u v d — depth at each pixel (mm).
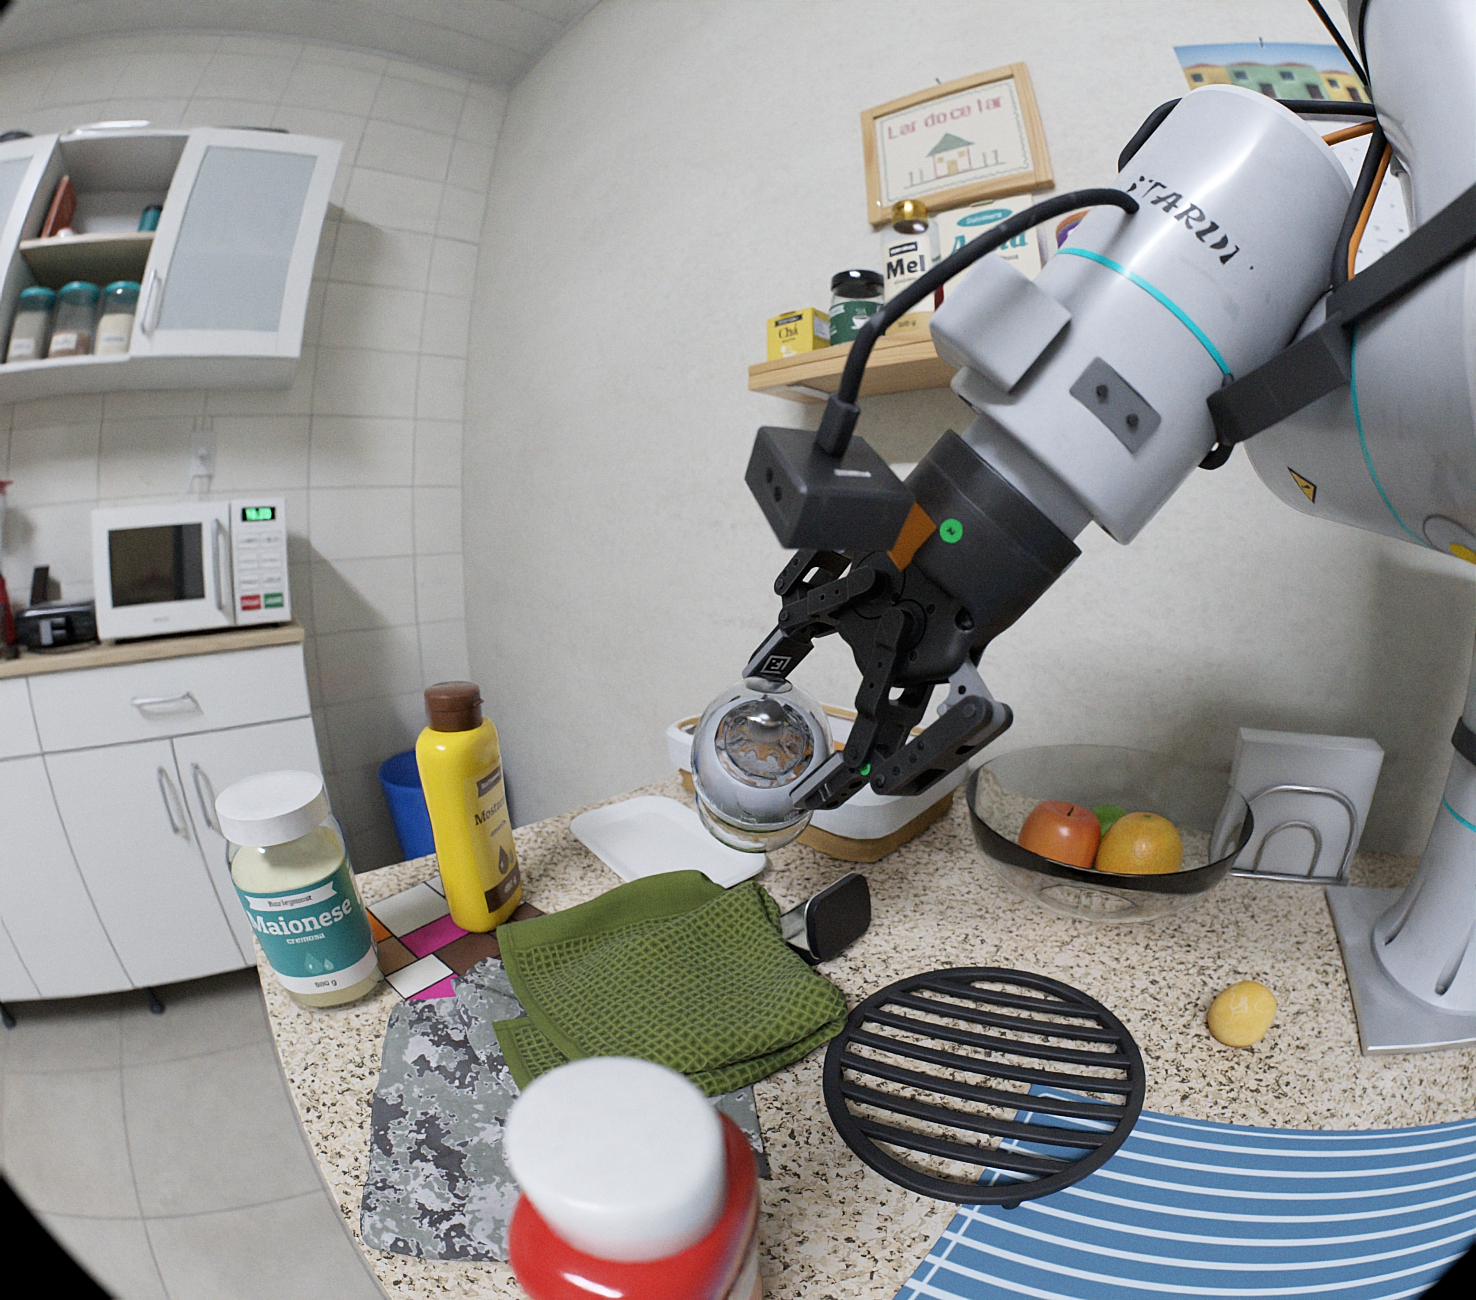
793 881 466
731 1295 66
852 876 378
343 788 1368
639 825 550
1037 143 504
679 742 624
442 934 352
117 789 620
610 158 1056
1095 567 555
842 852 493
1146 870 348
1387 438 98
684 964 321
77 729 558
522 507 1351
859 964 355
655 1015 272
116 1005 529
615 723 1150
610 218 1059
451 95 1318
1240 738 398
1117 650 544
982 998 291
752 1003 284
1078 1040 253
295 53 858
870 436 722
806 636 304
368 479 1400
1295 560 412
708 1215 68
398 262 1354
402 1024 249
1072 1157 169
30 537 622
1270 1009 197
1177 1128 164
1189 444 167
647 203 978
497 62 1306
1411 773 318
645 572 1041
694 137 882
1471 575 272
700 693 970
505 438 1402
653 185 964
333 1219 370
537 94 1315
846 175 695
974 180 571
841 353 599
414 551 1528
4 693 412
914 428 680
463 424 1607
